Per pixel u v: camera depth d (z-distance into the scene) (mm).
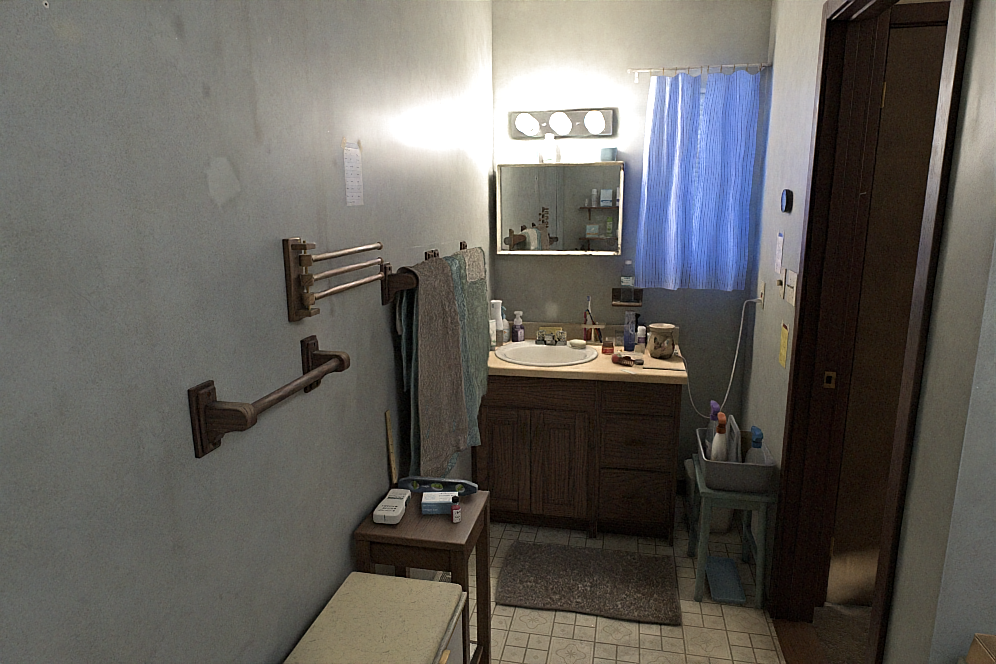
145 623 939
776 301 2477
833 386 2104
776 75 2618
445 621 1354
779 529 2249
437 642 1292
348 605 1402
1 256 704
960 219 1110
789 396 2169
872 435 2234
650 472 2732
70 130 785
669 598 2419
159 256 941
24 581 745
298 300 1311
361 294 1658
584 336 3157
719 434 2339
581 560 2688
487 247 3094
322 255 1351
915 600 1227
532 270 3220
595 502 2826
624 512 2786
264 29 1185
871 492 2275
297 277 1304
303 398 1378
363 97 1626
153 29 913
